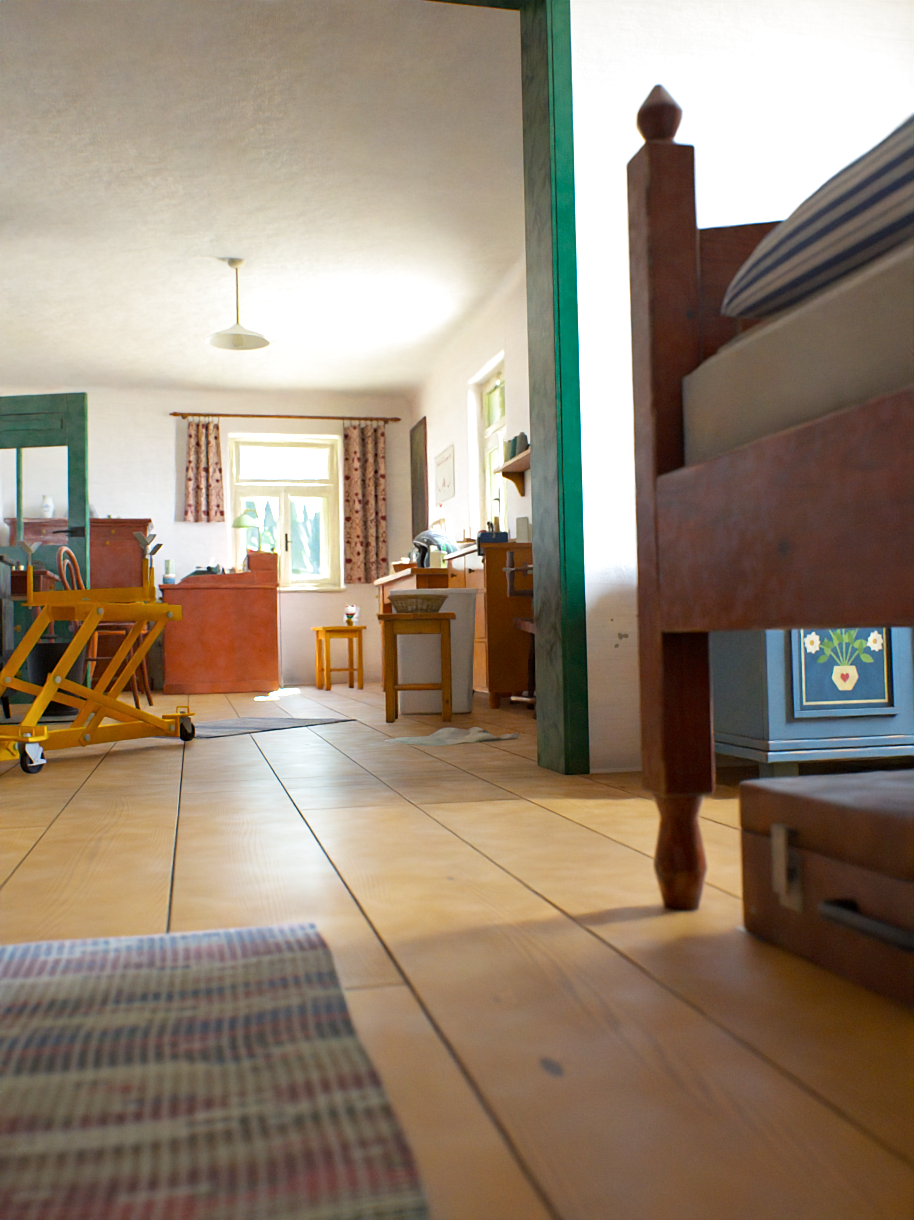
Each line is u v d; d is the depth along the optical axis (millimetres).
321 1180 687
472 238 5759
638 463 1424
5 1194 685
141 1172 710
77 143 4579
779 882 1172
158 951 1210
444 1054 918
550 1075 869
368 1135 746
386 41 3849
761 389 1191
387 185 5066
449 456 8044
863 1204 663
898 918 1008
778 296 1270
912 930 989
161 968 1157
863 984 1059
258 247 5824
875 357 993
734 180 2939
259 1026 970
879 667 2383
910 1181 690
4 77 4038
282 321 7172
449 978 1123
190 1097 825
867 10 3049
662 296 1388
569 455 2790
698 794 1376
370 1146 729
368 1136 744
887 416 916
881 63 3053
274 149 4673
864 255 1127
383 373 8622
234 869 1690
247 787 2654
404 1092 843
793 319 1127
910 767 2768
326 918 1378
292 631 9189
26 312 6865
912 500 886
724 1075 861
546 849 1797
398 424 9457
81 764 3254
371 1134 747
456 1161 730
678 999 1043
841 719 2359
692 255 1399
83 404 6713
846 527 975
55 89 4132
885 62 3056
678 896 1376
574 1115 795
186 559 9022
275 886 1566
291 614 9193
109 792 2615
